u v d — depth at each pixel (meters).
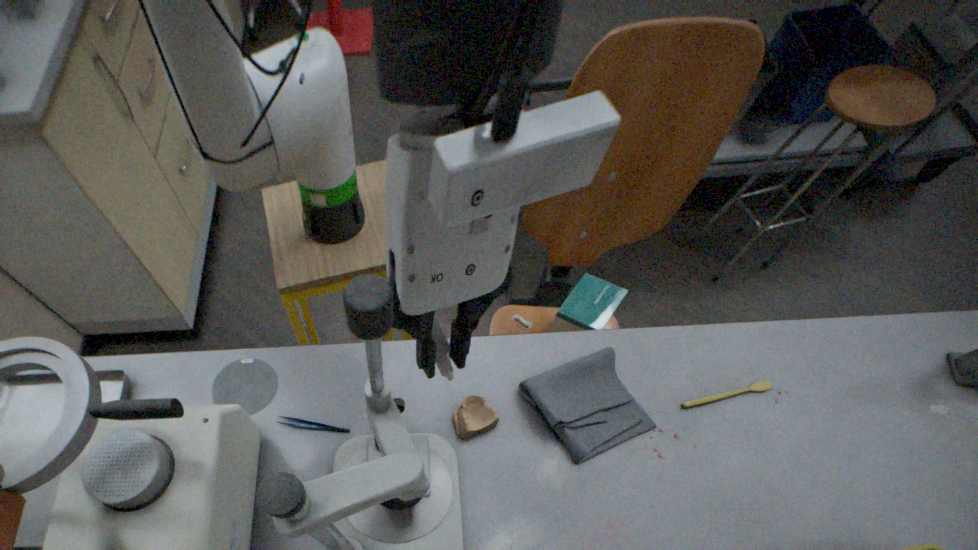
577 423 0.482
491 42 0.143
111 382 0.567
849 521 0.432
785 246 1.443
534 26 0.117
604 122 0.146
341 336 1.610
